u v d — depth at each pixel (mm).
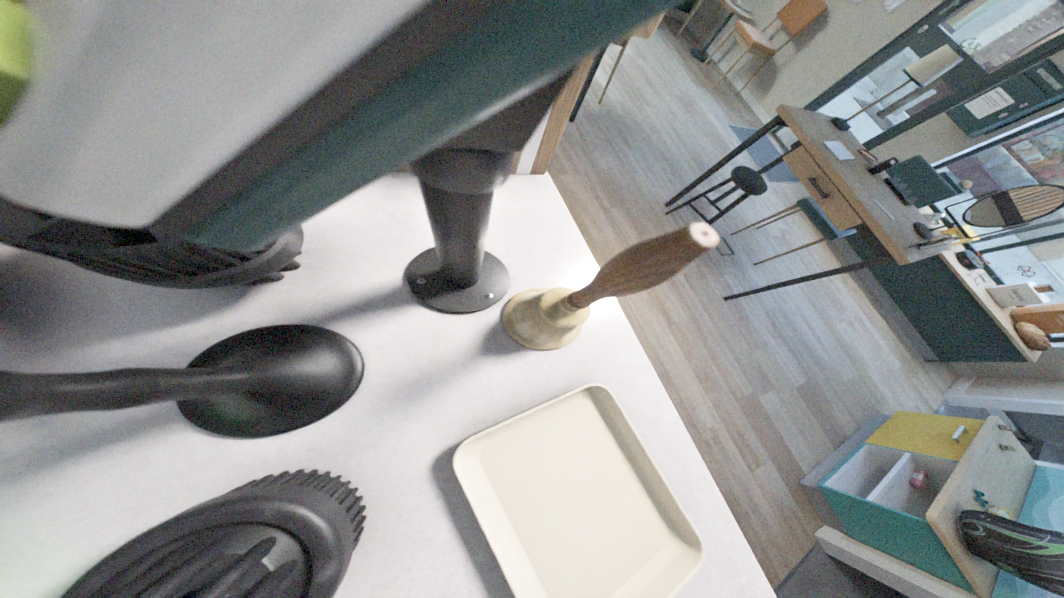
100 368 132
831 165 1068
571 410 197
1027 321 1927
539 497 170
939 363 2329
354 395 161
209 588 82
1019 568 839
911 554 1050
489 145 67
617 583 168
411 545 146
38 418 120
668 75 2600
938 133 2068
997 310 1925
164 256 103
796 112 1158
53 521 112
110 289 143
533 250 242
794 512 1298
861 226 1154
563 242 257
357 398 161
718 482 1221
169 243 101
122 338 138
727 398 1413
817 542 1280
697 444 1255
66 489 116
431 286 194
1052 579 793
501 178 83
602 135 1886
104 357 133
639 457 196
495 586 151
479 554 154
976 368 2285
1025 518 1107
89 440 123
